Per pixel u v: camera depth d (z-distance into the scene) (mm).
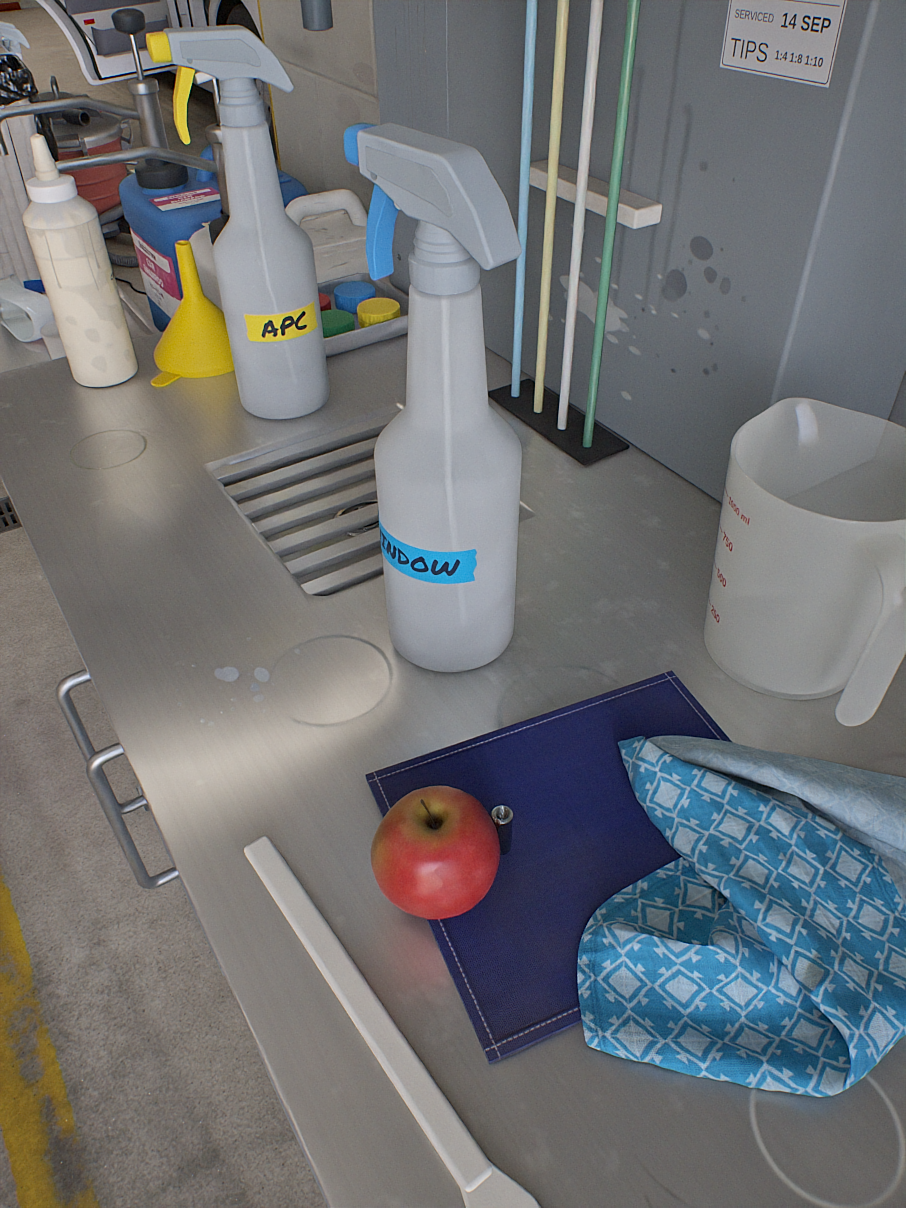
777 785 477
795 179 543
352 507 761
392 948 433
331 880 462
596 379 725
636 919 433
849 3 476
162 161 1325
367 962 428
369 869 466
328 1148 368
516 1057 394
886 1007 388
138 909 1426
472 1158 358
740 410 652
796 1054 385
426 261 421
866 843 470
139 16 1207
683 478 737
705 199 607
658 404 726
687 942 426
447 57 793
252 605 624
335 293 980
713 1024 400
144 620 614
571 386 818
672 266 656
